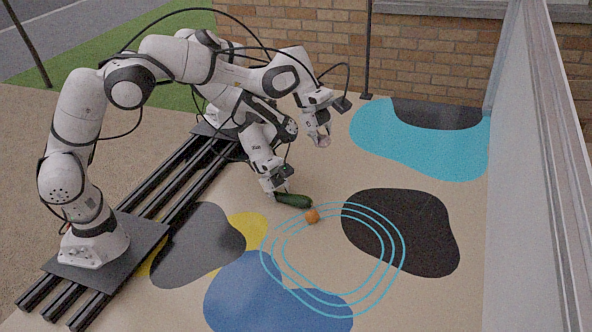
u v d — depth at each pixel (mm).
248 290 1195
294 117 1982
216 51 1033
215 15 2894
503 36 1684
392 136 1796
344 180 1573
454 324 1070
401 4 2351
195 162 1662
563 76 735
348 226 1376
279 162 1394
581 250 422
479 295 1134
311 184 1566
